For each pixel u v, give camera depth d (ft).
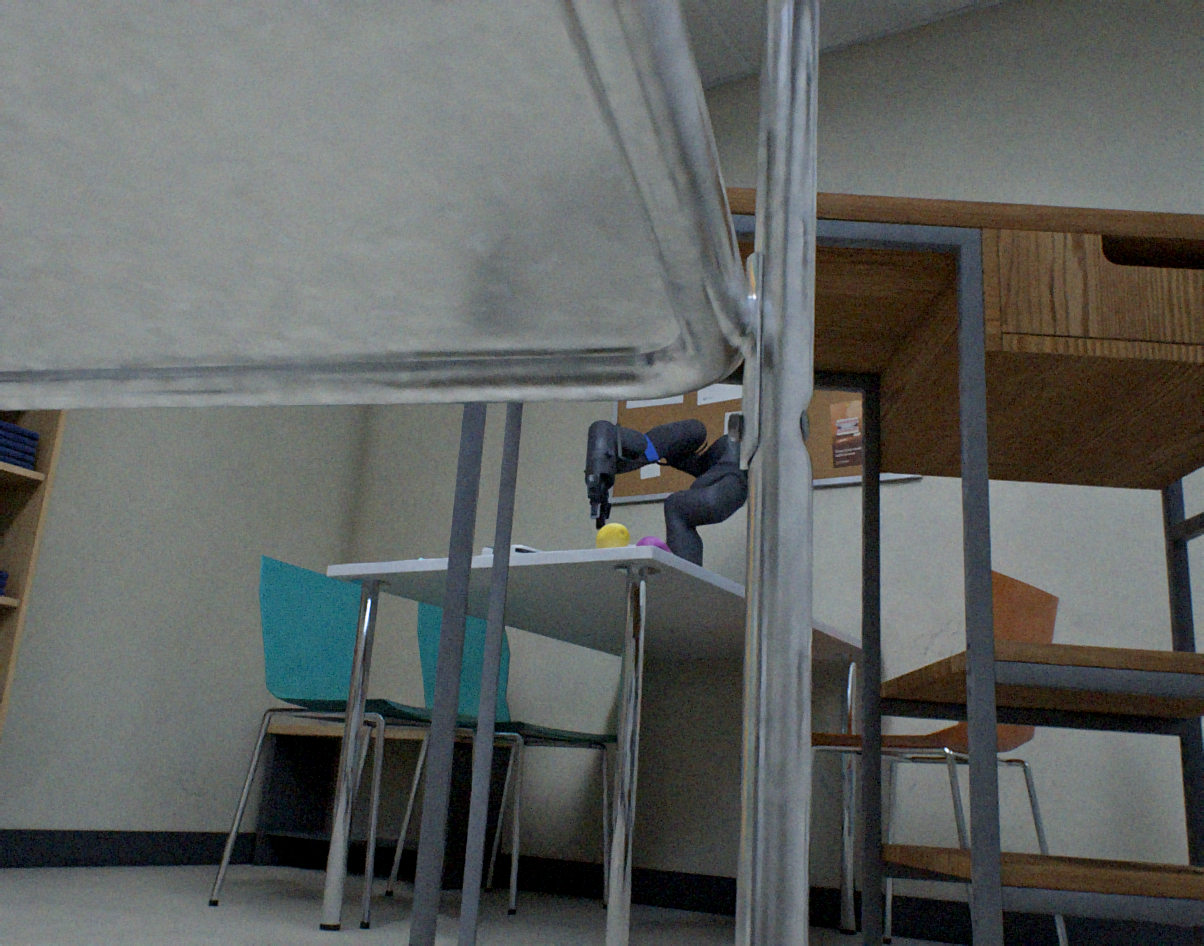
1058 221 4.307
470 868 5.157
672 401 12.110
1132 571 9.342
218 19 0.817
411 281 1.222
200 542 12.159
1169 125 10.172
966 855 4.212
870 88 11.921
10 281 1.294
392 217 1.086
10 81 0.910
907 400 5.226
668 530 9.469
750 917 1.064
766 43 1.335
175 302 1.320
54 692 10.582
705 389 11.932
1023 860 4.095
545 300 1.245
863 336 5.358
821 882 9.981
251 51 0.851
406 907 9.120
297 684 9.067
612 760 11.381
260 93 0.903
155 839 11.332
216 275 1.241
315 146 0.973
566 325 1.308
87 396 1.565
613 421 12.427
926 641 10.067
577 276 1.182
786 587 1.139
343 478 14.103
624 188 1.005
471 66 0.850
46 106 0.941
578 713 11.733
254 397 1.509
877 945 5.056
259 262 1.202
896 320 5.160
